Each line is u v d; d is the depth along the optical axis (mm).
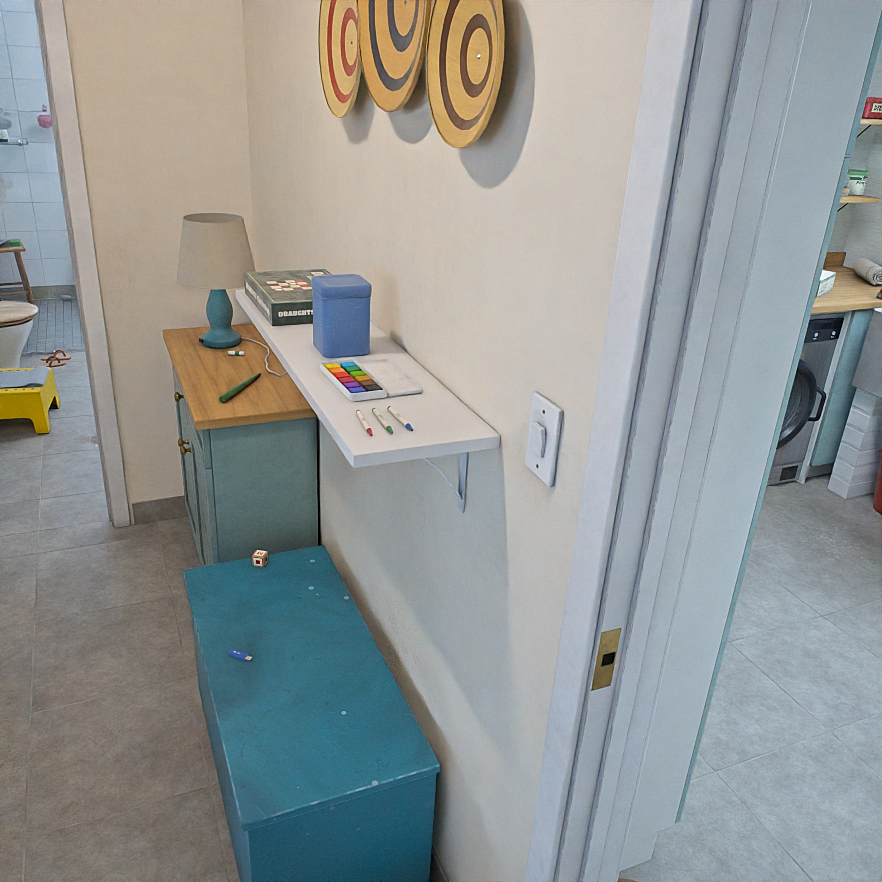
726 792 2128
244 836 1536
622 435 928
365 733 1644
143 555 2984
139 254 2772
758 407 1422
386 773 1554
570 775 1164
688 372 906
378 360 1503
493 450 1276
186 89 2621
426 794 1615
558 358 1059
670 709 1701
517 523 1230
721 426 1404
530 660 1247
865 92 1228
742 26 759
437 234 1375
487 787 1475
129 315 2843
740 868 1924
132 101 2574
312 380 1409
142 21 2495
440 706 1659
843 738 2329
